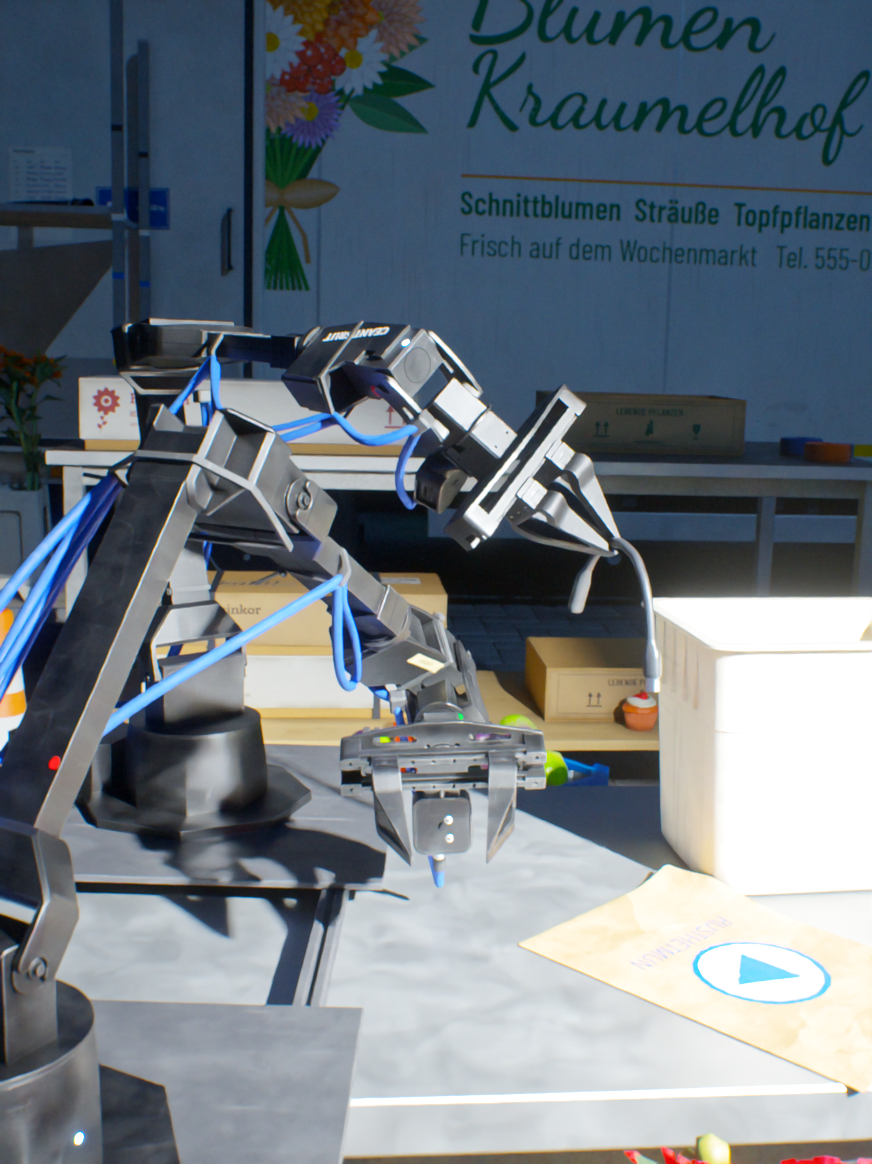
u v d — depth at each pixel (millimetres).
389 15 4399
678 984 977
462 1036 896
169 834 1164
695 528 4813
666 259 4621
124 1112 733
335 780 1339
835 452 2614
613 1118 834
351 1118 817
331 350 1021
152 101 4206
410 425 979
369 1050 875
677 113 4541
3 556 3941
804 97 4572
